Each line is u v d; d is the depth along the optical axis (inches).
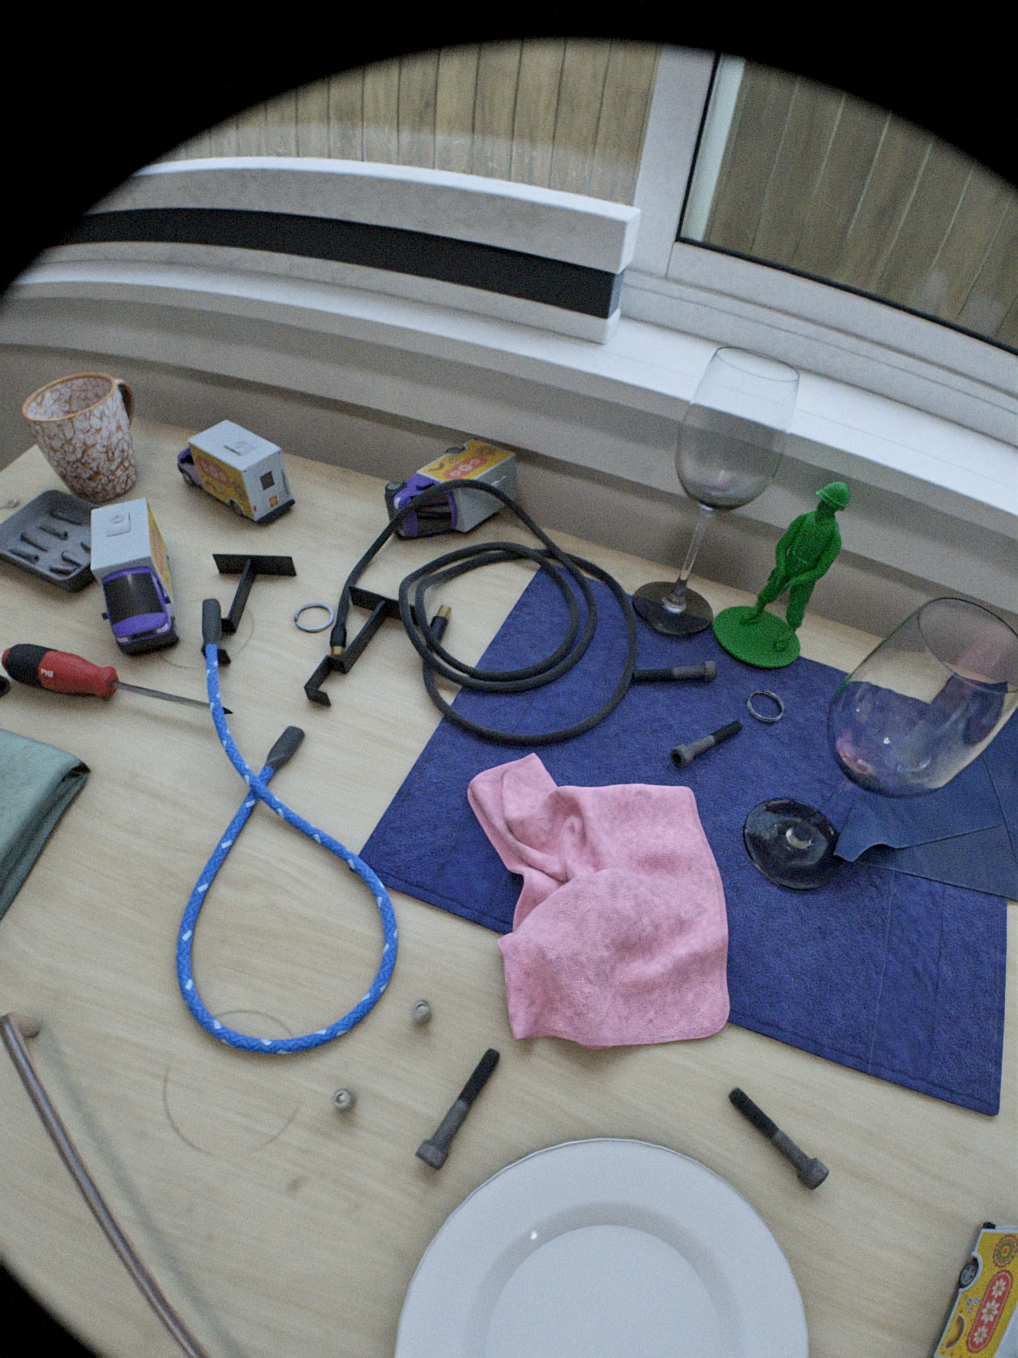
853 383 22.38
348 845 16.97
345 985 15.09
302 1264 11.98
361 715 19.19
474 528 24.32
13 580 20.46
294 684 19.50
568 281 20.14
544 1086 14.46
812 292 20.57
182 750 17.83
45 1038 13.43
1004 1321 10.68
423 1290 11.53
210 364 25.28
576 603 22.20
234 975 14.85
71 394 21.44
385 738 18.87
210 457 21.45
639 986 15.32
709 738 19.54
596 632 21.98
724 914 16.84
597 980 14.70
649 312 22.67
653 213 20.07
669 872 17.39
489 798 17.40
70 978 14.22
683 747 19.04
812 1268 12.97
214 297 21.51
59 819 16.25
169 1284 11.34
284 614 20.94
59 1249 11.21
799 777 19.77
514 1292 12.06
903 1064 15.46
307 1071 13.98
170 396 27.96
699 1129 14.34
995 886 18.48
